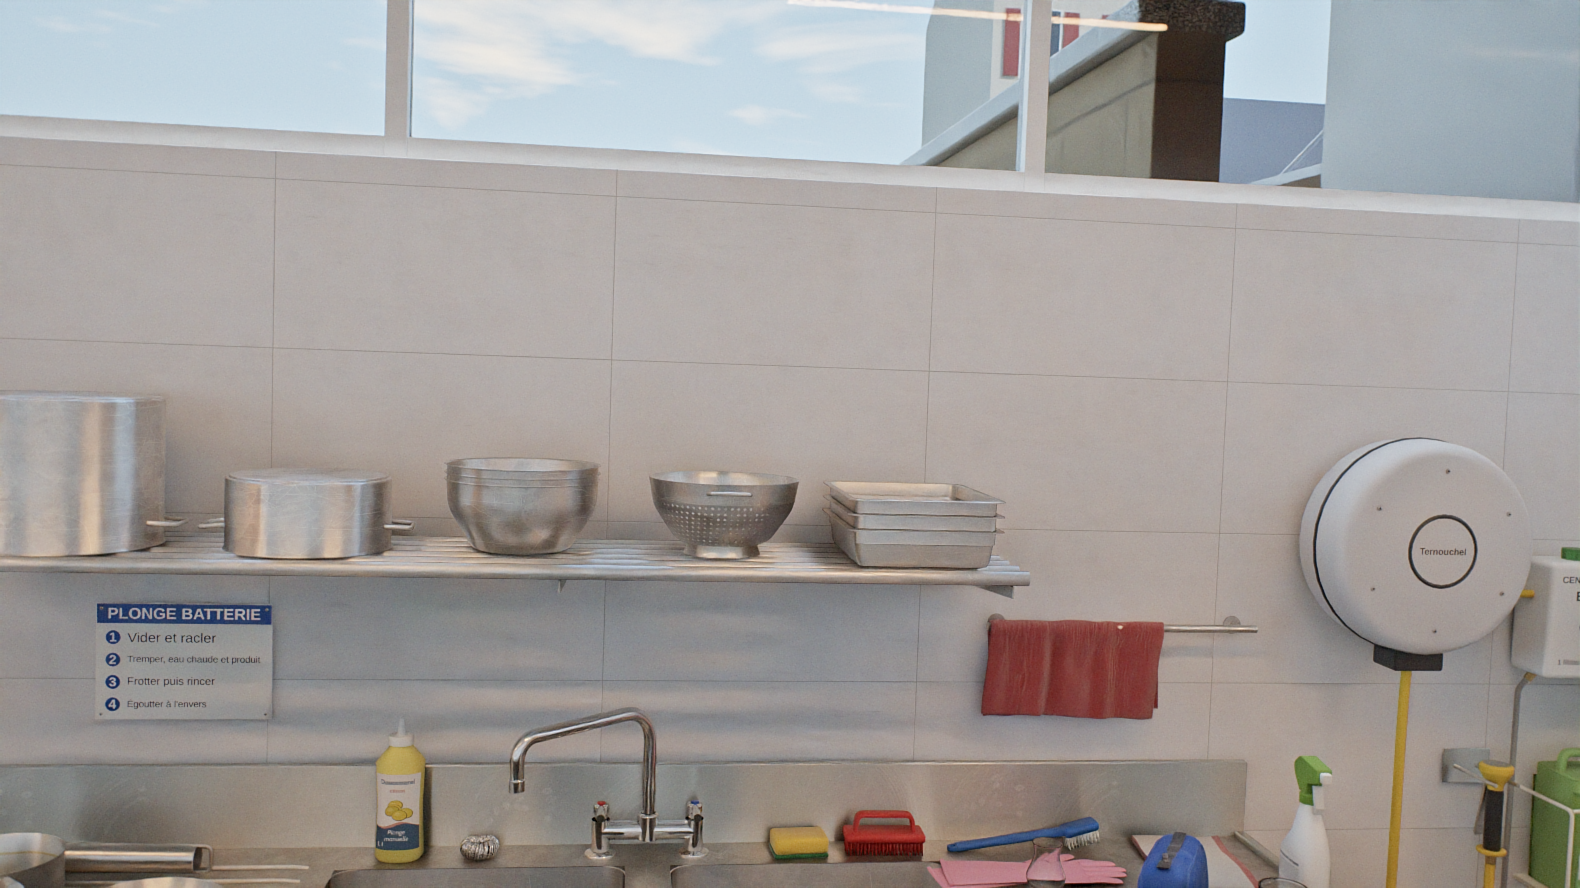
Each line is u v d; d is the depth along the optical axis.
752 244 2.478
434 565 2.075
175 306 2.351
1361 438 2.659
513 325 2.429
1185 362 2.601
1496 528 2.484
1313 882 2.199
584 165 2.450
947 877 2.350
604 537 2.473
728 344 2.483
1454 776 2.712
